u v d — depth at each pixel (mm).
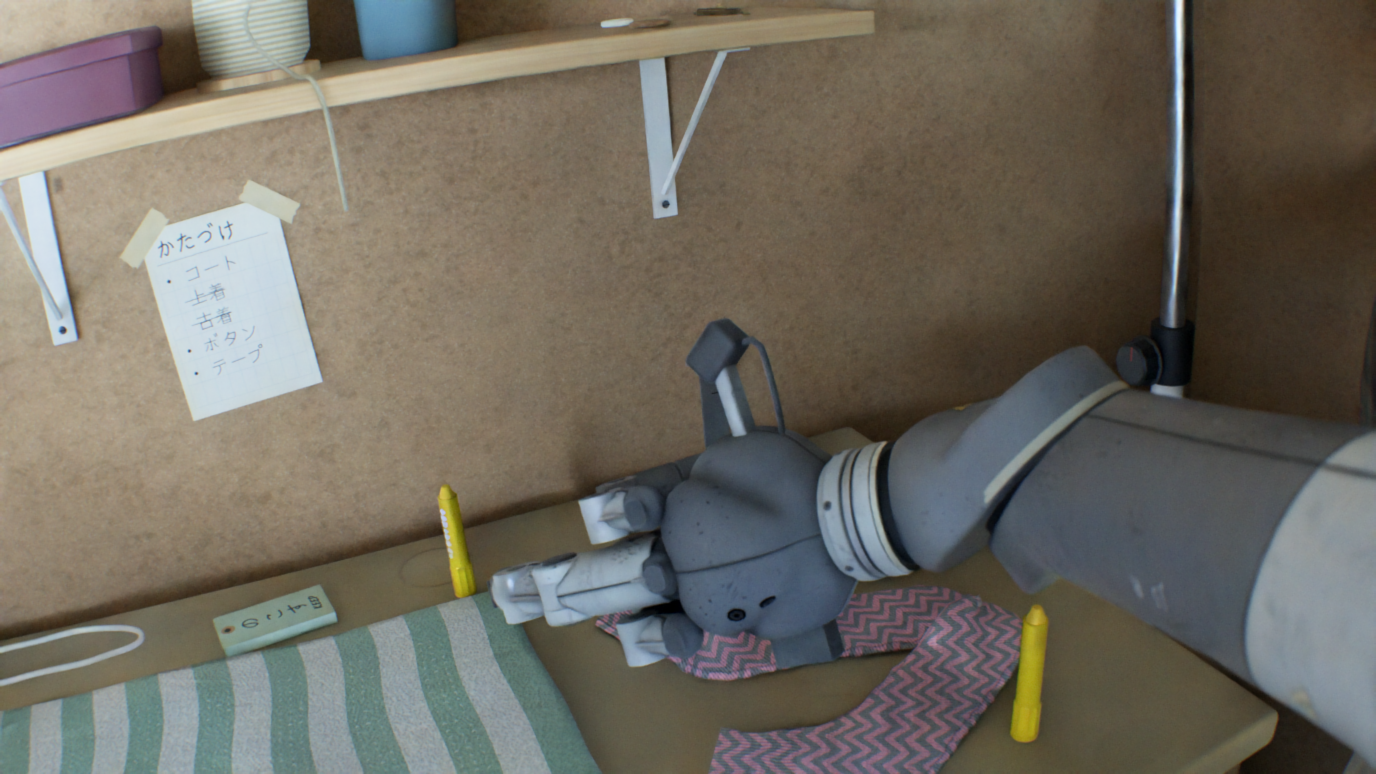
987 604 681
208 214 745
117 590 799
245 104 567
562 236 860
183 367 770
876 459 468
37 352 721
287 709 642
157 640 735
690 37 657
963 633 651
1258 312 1092
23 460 738
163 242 737
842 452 490
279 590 795
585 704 646
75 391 742
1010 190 1020
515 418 893
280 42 635
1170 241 830
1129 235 1102
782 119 903
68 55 530
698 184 892
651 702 643
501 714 627
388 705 642
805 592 487
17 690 672
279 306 787
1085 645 646
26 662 706
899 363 1029
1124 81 1038
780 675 656
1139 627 655
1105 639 649
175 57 702
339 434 837
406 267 819
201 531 814
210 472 804
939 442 442
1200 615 262
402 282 821
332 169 773
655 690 654
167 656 715
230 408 794
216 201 746
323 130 762
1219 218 1117
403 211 804
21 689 673
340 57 750
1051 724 582
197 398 781
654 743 607
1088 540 332
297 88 576
